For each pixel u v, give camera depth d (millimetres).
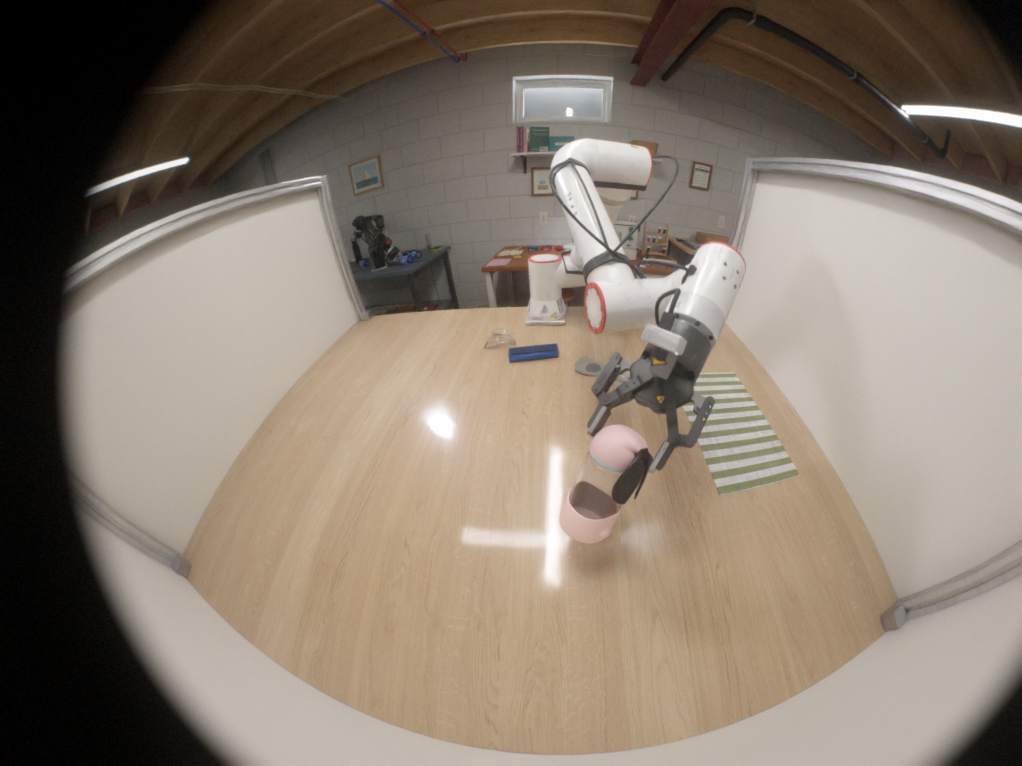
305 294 637
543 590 321
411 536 356
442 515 397
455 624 262
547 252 2005
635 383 297
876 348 371
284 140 1041
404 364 724
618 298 357
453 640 242
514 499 438
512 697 192
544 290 856
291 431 469
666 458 264
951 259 175
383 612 246
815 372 559
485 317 965
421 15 514
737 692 183
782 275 662
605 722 171
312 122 1057
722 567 343
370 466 447
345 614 221
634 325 392
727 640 249
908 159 924
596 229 389
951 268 179
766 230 701
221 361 323
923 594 147
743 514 415
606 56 1181
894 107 465
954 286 180
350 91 1007
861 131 1050
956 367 191
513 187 1877
